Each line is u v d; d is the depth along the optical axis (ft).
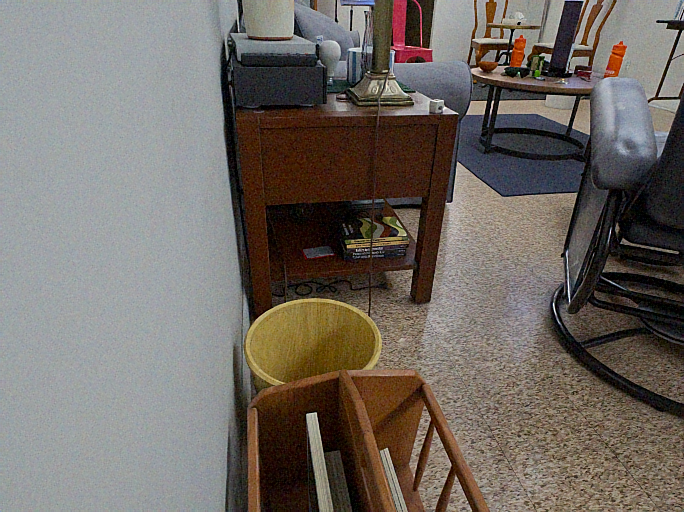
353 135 3.401
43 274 0.460
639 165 2.836
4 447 0.372
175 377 1.034
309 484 2.005
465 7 17.485
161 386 0.900
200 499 1.224
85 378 0.542
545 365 3.687
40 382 0.438
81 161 0.582
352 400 1.694
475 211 6.405
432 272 4.215
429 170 3.682
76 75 0.588
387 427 2.279
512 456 2.933
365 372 2.070
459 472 1.774
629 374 3.622
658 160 2.600
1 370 0.376
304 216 4.890
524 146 9.387
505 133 10.307
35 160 0.462
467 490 1.710
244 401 2.891
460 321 4.169
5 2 0.428
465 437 3.052
